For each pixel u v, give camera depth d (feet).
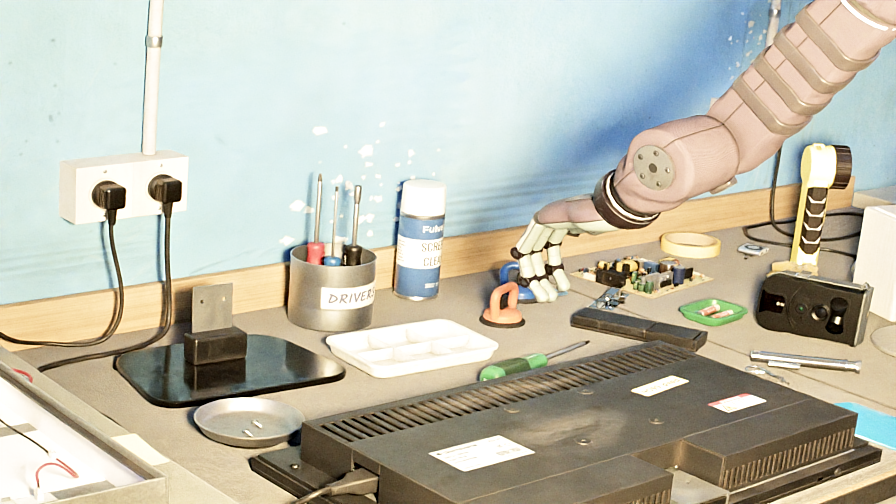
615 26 7.918
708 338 6.937
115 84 6.076
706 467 5.210
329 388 5.944
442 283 7.348
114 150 6.154
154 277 6.444
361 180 7.076
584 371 5.823
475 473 4.845
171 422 5.460
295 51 6.638
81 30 5.904
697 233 8.402
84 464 4.563
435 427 5.172
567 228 5.208
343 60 6.826
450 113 7.331
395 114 7.108
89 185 5.960
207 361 5.942
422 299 7.063
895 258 7.300
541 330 6.838
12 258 5.950
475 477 4.815
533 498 4.706
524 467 4.925
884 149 9.833
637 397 5.611
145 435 5.324
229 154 6.547
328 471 5.039
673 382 5.790
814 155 7.881
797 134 9.178
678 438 5.272
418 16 7.045
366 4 6.828
